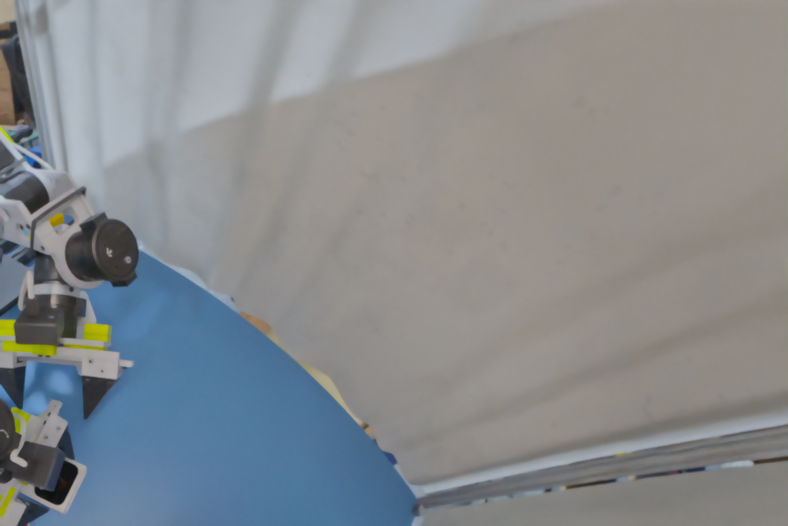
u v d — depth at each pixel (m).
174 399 0.486
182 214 0.432
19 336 0.269
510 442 0.185
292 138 0.206
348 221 0.239
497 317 0.141
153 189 0.434
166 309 0.530
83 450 0.482
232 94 0.201
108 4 0.155
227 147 0.278
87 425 0.491
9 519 0.390
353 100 0.121
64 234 0.256
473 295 0.157
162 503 0.450
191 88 0.219
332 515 0.412
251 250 0.406
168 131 0.307
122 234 0.241
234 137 0.257
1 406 0.259
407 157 0.126
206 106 0.233
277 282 0.410
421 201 0.142
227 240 0.412
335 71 0.111
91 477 0.471
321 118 0.159
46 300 0.314
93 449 0.480
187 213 0.425
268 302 0.460
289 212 0.291
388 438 0.397
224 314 0.517
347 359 0.403
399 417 0.363
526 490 0.170
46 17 0.204
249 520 0.429
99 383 0.348
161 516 0.446
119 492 0.461
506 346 0.148
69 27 0.207
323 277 0.329
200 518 0.439
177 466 0.461
